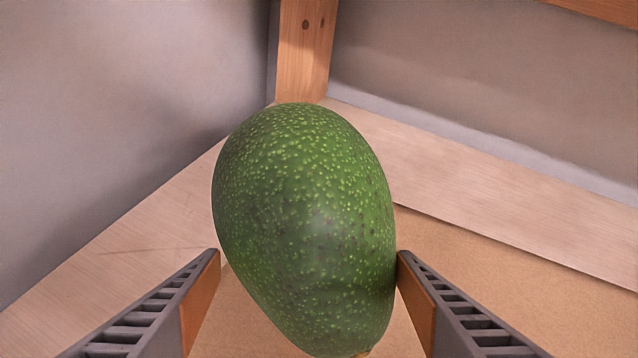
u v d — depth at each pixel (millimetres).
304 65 407
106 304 242
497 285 284
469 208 344
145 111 353
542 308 272
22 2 226
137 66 326
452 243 311
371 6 412
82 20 267
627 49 328
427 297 121
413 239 310
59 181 298
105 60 296
